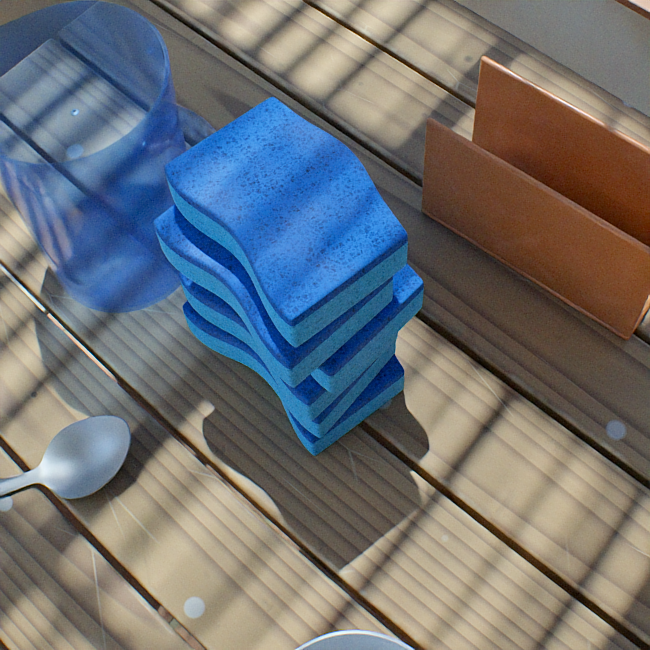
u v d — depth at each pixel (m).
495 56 0.691
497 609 0.474
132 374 0.557
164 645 0.468
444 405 0.541
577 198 0.597
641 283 0.511
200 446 0.531
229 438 0.533
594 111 0.660
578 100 0.666
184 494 0.515
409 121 0.659
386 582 0.485
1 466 0.525
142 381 0.555
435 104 0.667
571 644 0.462
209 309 0.499
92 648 0.467
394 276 0.468
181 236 0.453
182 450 0.530
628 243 0.496
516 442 0.527
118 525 0.505
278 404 0.545
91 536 1.214
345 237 0.418
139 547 0.498
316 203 0.429
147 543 0.499
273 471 0.522
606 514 0.501
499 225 0.566
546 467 0.518
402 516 0.505
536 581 0.482
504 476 0.516
